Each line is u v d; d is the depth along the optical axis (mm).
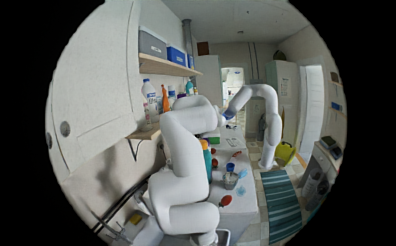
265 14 1020
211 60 1816
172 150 283
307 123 1846
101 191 397
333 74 534
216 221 231
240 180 706
